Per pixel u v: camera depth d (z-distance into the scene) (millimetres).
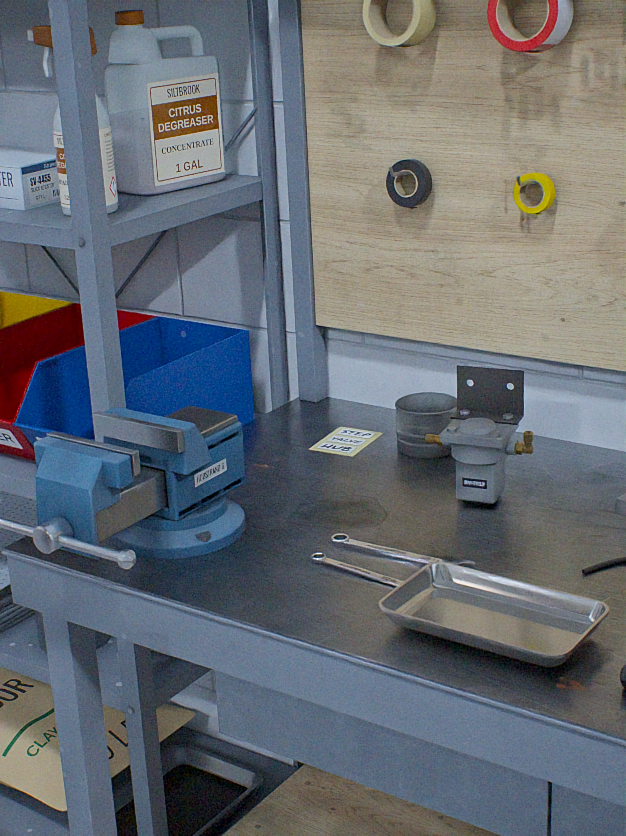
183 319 2635
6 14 2655
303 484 2103
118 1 2487
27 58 2659
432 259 2227
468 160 2135
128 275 2682
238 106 2406
